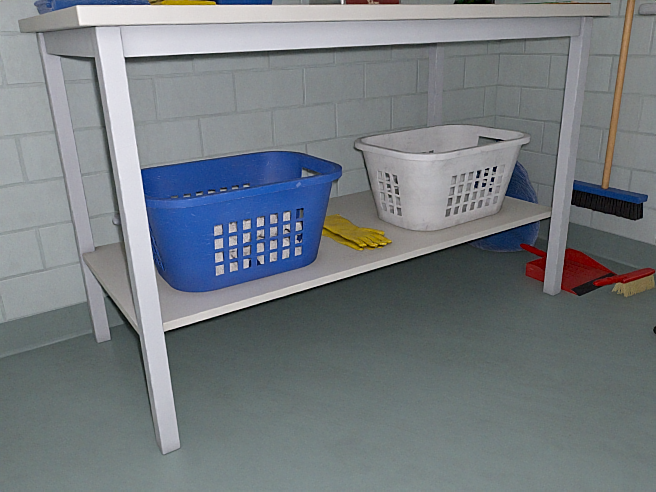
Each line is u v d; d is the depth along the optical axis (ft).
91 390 4.783
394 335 5.495
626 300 6.045
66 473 3.879
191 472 3.854
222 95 5.818
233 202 4.103
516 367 4.918
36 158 5.040
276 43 3.673
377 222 5.792
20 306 5.301
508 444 4.019
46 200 5.177
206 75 5.672
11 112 4.840
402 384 4.734
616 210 6.697
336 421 4.312
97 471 3.888
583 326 5.551
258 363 5.099
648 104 6.327
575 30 5.251
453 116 7.665
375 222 5.794
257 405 4.526
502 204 6.252
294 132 6.395
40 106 4.947
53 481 3.812
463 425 4.225
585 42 5.325
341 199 6.625
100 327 5.479
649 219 6.591
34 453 4.075
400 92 7.063
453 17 4.251
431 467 3.832
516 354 5.113
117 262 4.967
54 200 5.214
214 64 5.686
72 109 5.092
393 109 7.074
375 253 4.988
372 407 4.458
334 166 4.656
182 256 4.147
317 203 4.522
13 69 4.764
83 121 5.168
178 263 4.193
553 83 7.238
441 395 4.577
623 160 6.698
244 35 3.542
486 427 4.196
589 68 6.802
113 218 5.045
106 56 3.115
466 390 4.629
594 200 6.901
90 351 5.379
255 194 4.102
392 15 3.947
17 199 5.045
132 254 3.496
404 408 4.435
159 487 3.735
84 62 5.042
